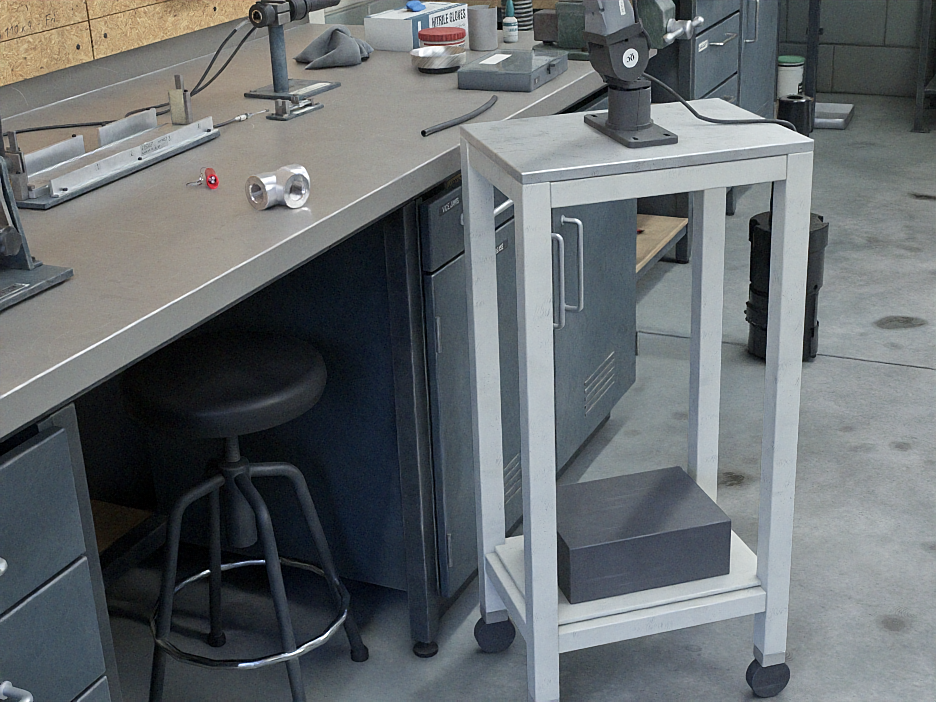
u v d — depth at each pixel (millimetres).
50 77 2525
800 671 2344
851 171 5228
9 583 1389
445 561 2382
